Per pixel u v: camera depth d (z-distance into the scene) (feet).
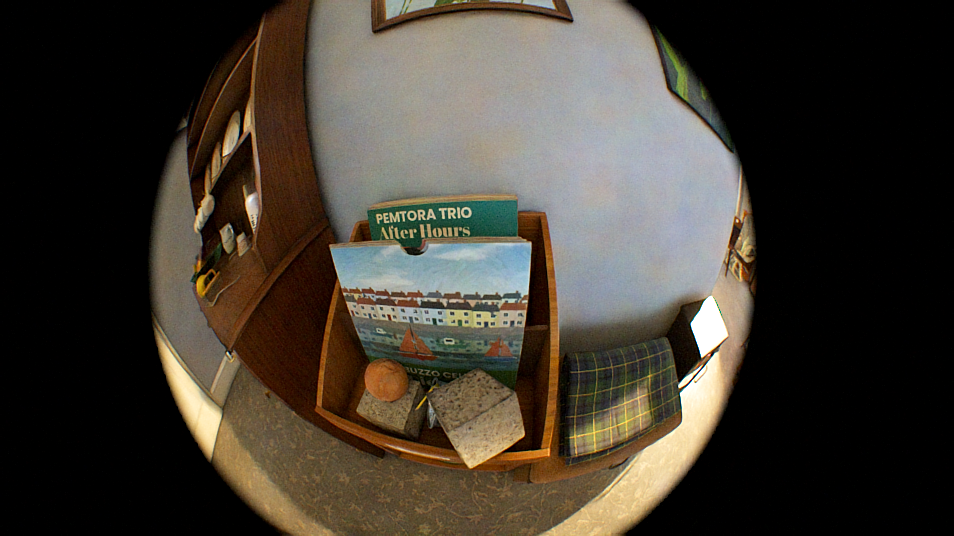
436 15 0.745
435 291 1.095
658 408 0.906
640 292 1.736
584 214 1.478
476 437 0.729
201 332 1.920
